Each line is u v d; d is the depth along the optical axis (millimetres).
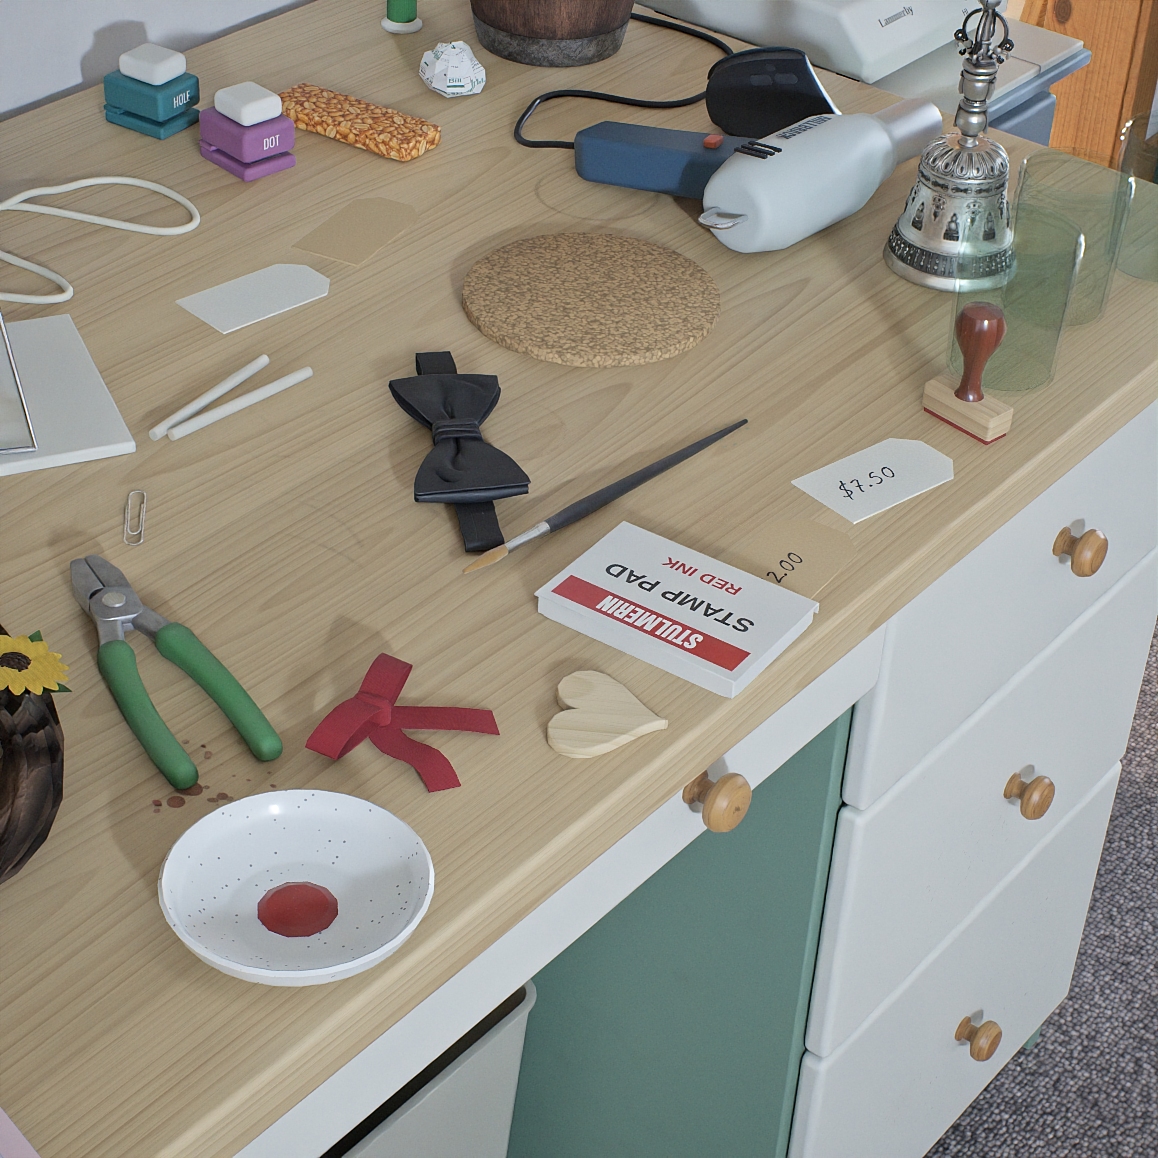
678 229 1498
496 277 1417
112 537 1188
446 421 1265
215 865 976
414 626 1139
